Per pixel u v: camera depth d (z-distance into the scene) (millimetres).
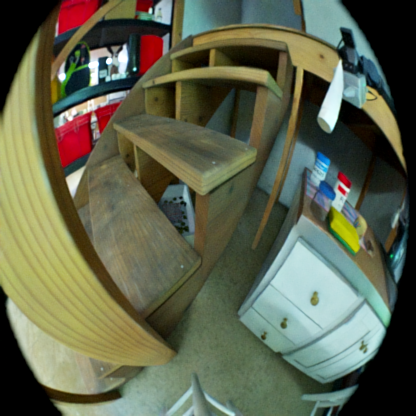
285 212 1492
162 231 386
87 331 65
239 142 384
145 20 521
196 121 674
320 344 232
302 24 228
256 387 389
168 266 312
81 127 588
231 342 604
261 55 449
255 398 339
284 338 388
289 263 313
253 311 502
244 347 576
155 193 660
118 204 449
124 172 621
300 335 315
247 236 1194
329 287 211
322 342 224
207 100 664
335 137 792
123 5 327
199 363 519
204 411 131
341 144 749
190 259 332
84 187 672
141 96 756
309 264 260
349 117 499
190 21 699
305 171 441
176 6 536
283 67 347
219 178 251
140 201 472
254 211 1455
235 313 731
